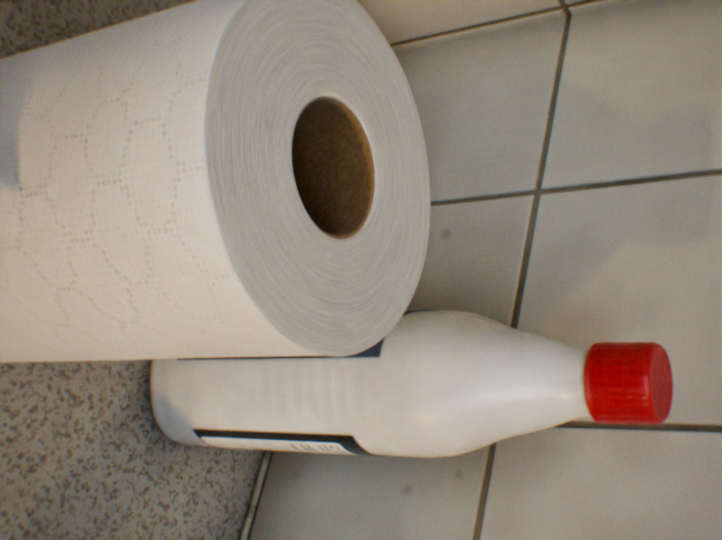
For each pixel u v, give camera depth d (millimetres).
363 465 565
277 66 264
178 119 244
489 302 578
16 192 278
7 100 291
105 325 287
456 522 516
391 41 734
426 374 432
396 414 437
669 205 548
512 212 604
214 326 267
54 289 284
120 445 509
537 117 634
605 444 495
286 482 588
